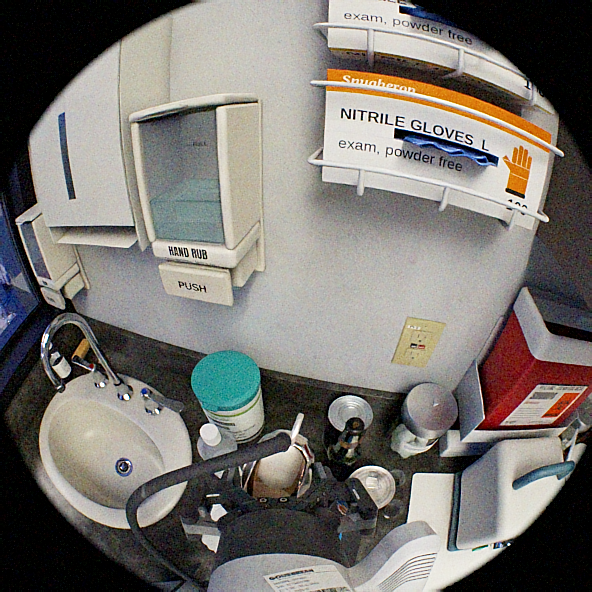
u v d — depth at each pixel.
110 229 0.408
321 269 0.440
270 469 0.299
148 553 0.335
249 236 0.365
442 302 0.422
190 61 0.265
